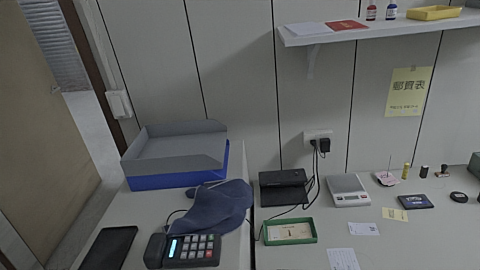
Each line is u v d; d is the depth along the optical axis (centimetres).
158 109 116.1
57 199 209.9
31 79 197.5
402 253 91.6
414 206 106.5
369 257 91.5
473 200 108.0
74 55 517.4
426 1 95.0
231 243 73.5
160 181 94.3
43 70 209.9
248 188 97.1
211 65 106.7
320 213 110.3
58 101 222.3
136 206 90.2
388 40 101.5
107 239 79.1
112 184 265.2
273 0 95.2
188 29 100.2
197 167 91.2
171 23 99.2
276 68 107.3
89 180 251.7
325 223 105.7
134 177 93.5
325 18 97.9
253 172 132.0
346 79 108.9
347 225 103.7
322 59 105.1
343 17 97.7
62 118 224.8
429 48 102.8
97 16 98.3
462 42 101.7
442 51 103.3
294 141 123.3
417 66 106.1
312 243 98.6
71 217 223.1
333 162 128.7
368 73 107.6
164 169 91.8
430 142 122.8
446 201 108.8
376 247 94.5
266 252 97.4
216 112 116.6
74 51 514.6
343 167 130.1
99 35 101.1
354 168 130.3
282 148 125.1
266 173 118.5
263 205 115.4
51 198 204.1
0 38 177.1
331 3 95.5
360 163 128.8
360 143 123.5
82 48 103.2
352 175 123.3
